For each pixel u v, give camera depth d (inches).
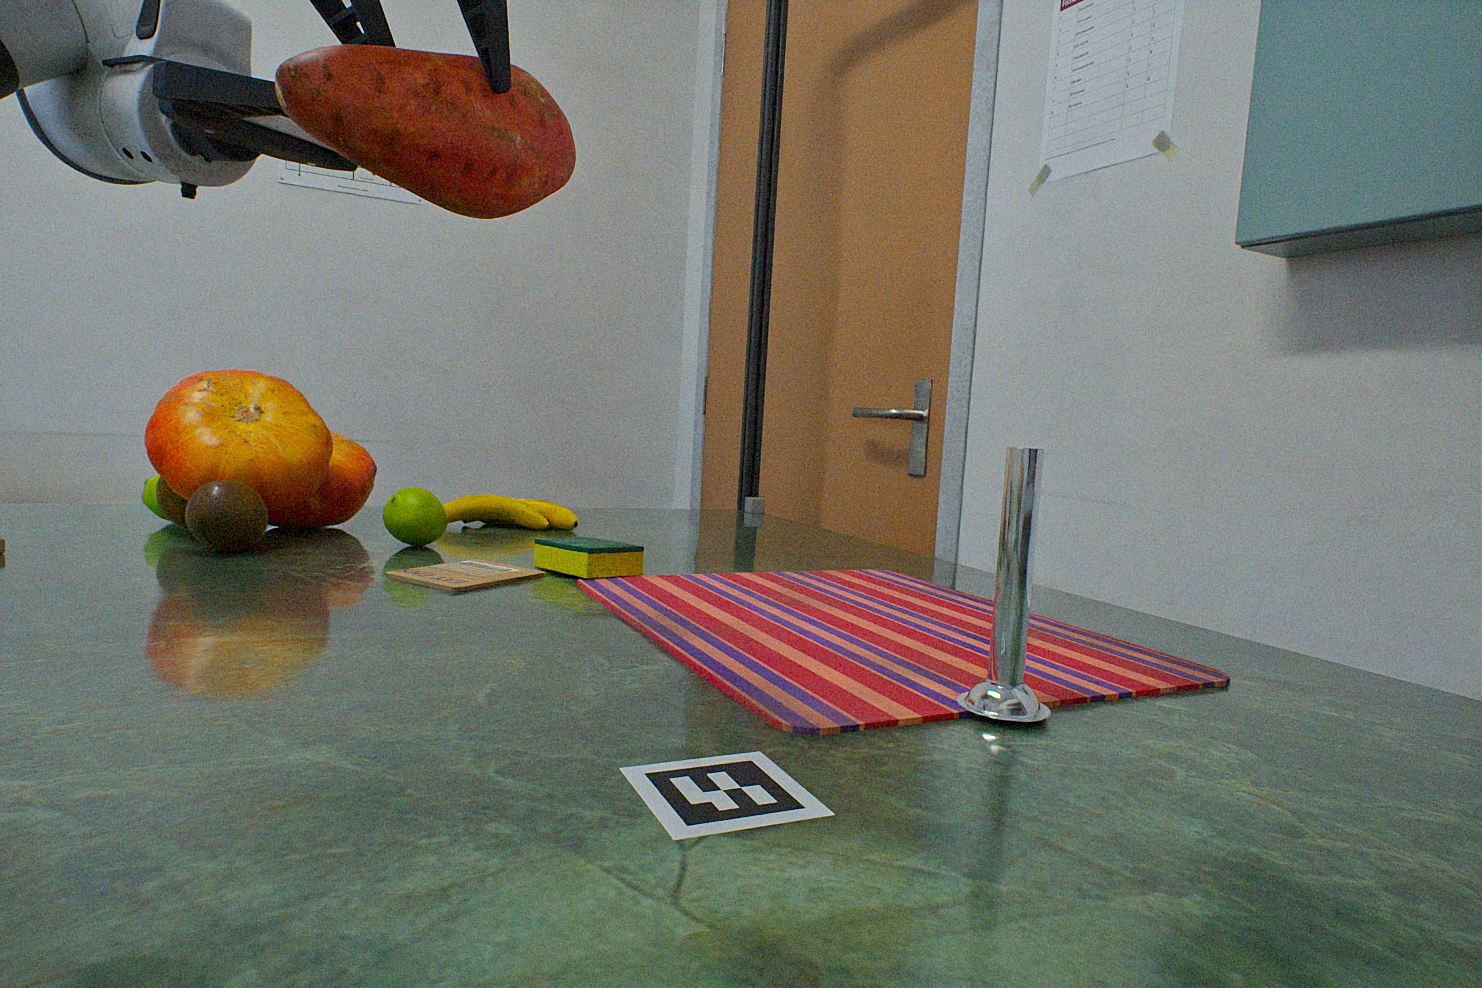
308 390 76.63
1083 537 45.97
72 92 24.60
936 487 56.32
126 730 16.69
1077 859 13.78
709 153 86.23
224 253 72.66
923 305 57.62
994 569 51.67
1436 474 31.94
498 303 83.27
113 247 69.19
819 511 68.53
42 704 17.77
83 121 24.70
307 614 26.32
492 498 46.97
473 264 81.84
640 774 16.04
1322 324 35.50
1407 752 19.73
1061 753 18.39
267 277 74.27
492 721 18.31
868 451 62.88
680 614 28.52
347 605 27.75
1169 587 41.49
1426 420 32.24
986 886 12.80
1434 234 31.40
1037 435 48.83
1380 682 25.74
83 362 69.11
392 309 79.04
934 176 56.77
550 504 48.51
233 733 16.85
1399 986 10.96
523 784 15.34
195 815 13.53
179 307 71.63
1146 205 42.79
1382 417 33.53
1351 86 31.26
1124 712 21.44
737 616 28.71
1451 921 12.58
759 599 31.66
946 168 55.75
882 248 61.63
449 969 10.21
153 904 11.14
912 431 58.20
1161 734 19.97
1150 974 10.90
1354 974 11.16
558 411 87.07
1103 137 45.04
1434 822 16.00
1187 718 21.26
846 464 65.31
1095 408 45.36
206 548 36.23
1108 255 44.74
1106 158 44.85
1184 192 40.99
